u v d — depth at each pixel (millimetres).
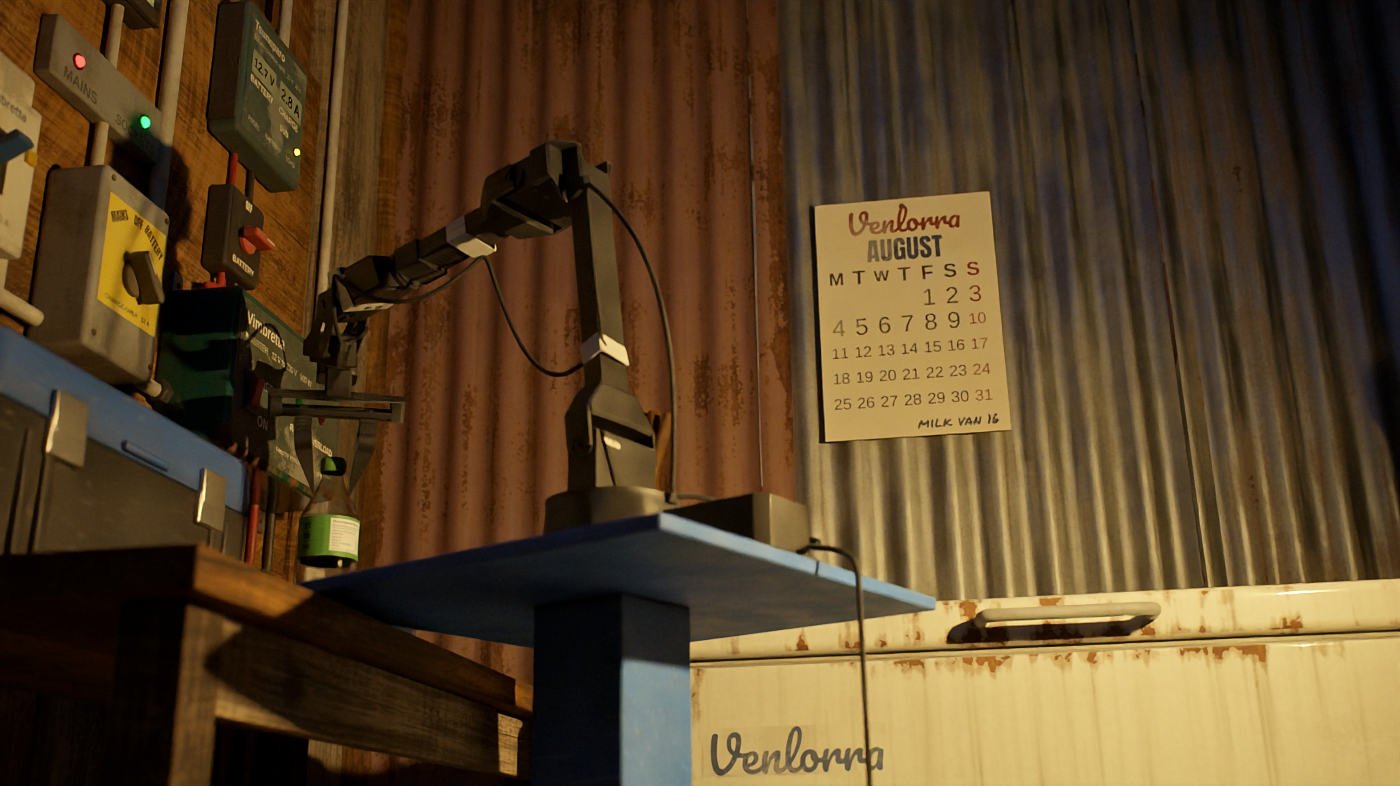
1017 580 2158
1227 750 1421
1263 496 2151
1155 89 2385
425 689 1353
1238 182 2298
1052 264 2320
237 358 1631
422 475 2354
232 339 1631
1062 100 2399
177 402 1615
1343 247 2241
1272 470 2155
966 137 2397
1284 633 1454
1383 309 2214
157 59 1687
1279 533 2126
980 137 2404
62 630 1024
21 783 1379
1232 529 2134
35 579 905
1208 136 2348
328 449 1868
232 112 1791
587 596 1177
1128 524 2169
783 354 2338
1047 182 2364
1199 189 2303
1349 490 2121
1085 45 2423
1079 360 2248
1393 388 2172
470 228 1434
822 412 2297
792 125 2454
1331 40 2369
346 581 1116
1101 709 1451
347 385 1557
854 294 2327
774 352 2333
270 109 1885
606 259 1346
